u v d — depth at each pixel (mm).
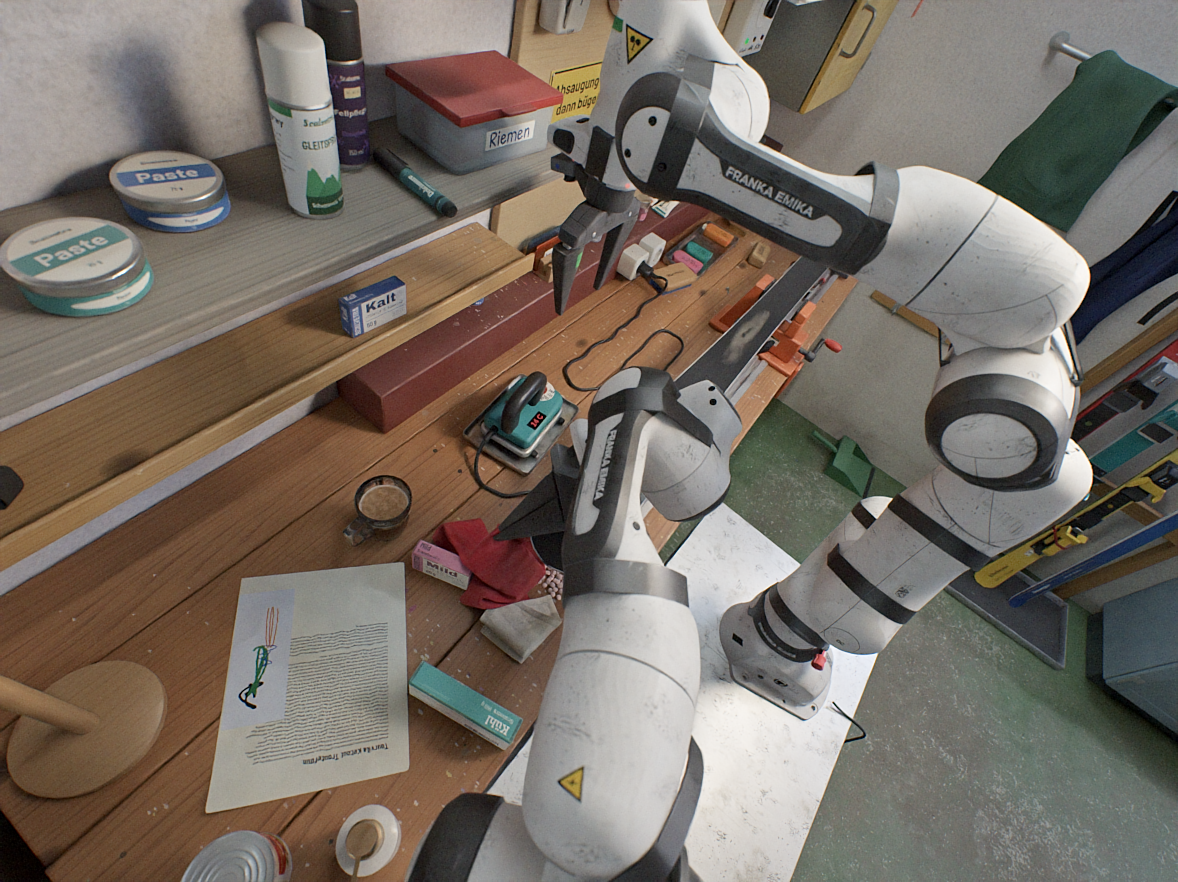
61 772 587
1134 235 1541
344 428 942
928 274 463
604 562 411
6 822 714
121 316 427
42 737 600
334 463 899
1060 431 443
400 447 948
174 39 487
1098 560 1938
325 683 710
